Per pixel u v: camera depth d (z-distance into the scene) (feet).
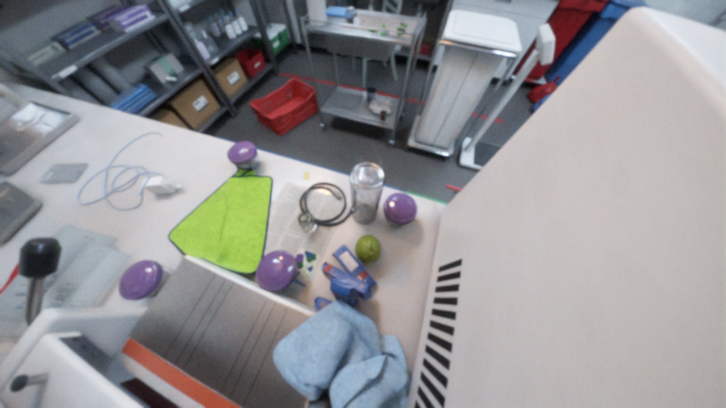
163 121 4.784
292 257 1.197
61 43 3.211
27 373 0.573
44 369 0.583
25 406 0.529
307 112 6.381
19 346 0.610
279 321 0.998
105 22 3.602
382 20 3.867
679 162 0.265
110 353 0.896
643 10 0.380
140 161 1.846
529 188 0.604
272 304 1.036
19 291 0.991
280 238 1.466
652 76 0.328
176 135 2.017
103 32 3.599
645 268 0.274
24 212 1.487
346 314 1.006
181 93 5.037
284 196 1.643
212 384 0.867
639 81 0.351
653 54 0.333
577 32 6.019
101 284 1.232
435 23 7.780
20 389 0.500
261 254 1.401
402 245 1.441
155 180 1.546
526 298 0.484
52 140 2.012
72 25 3.420
